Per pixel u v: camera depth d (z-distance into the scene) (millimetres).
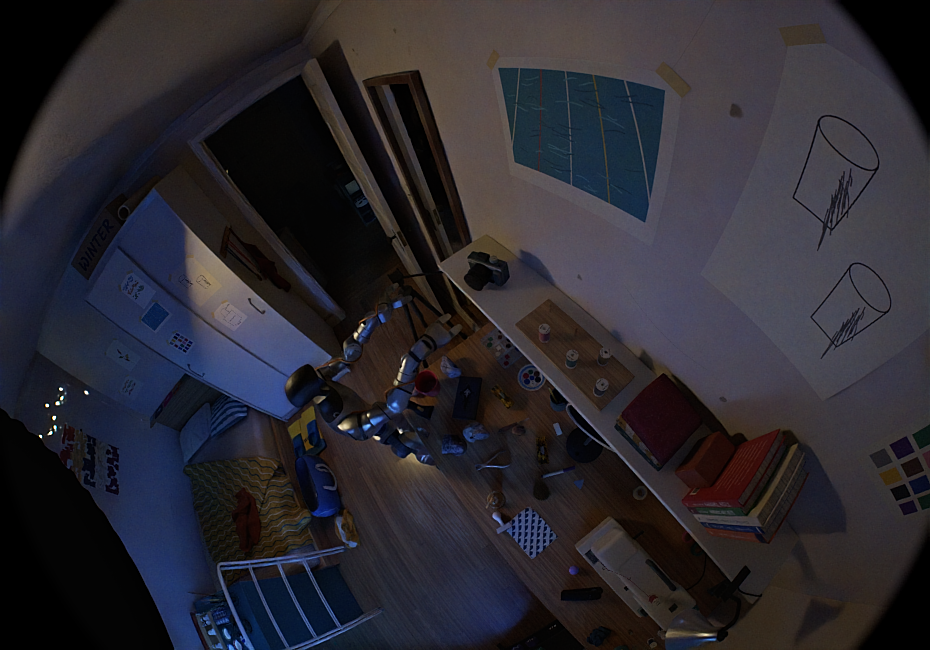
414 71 565
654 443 482
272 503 1507
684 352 480
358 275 2986
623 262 496
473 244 937
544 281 802
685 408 497
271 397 1979
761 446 320
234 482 1615
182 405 1896
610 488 949
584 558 835
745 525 273
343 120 981
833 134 80
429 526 1645
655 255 415
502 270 764
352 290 2886
